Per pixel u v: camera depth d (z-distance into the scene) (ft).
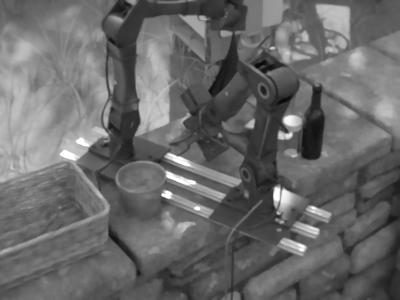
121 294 6.128
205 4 6.434
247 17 11.918
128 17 6.007
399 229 8.426
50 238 5.560
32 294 5.617
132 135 6.649
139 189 6.140
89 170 6.800
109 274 5.798
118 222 6.268
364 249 8.185
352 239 7.910
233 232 6.443
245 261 6.914
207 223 6.252
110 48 6.256
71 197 6.411
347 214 7.613
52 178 6.260
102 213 5.709
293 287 7.816
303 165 6.871
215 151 6.707
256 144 5.797
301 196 6.380
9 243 6.037
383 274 8.654
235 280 6.946
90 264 5.874
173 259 6.141
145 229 6.198
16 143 10.867
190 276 6.470
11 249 5.397
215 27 7.042
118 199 6.506
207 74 12.687
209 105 6.144
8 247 5.945
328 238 7.486
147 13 6.132
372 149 7.137
